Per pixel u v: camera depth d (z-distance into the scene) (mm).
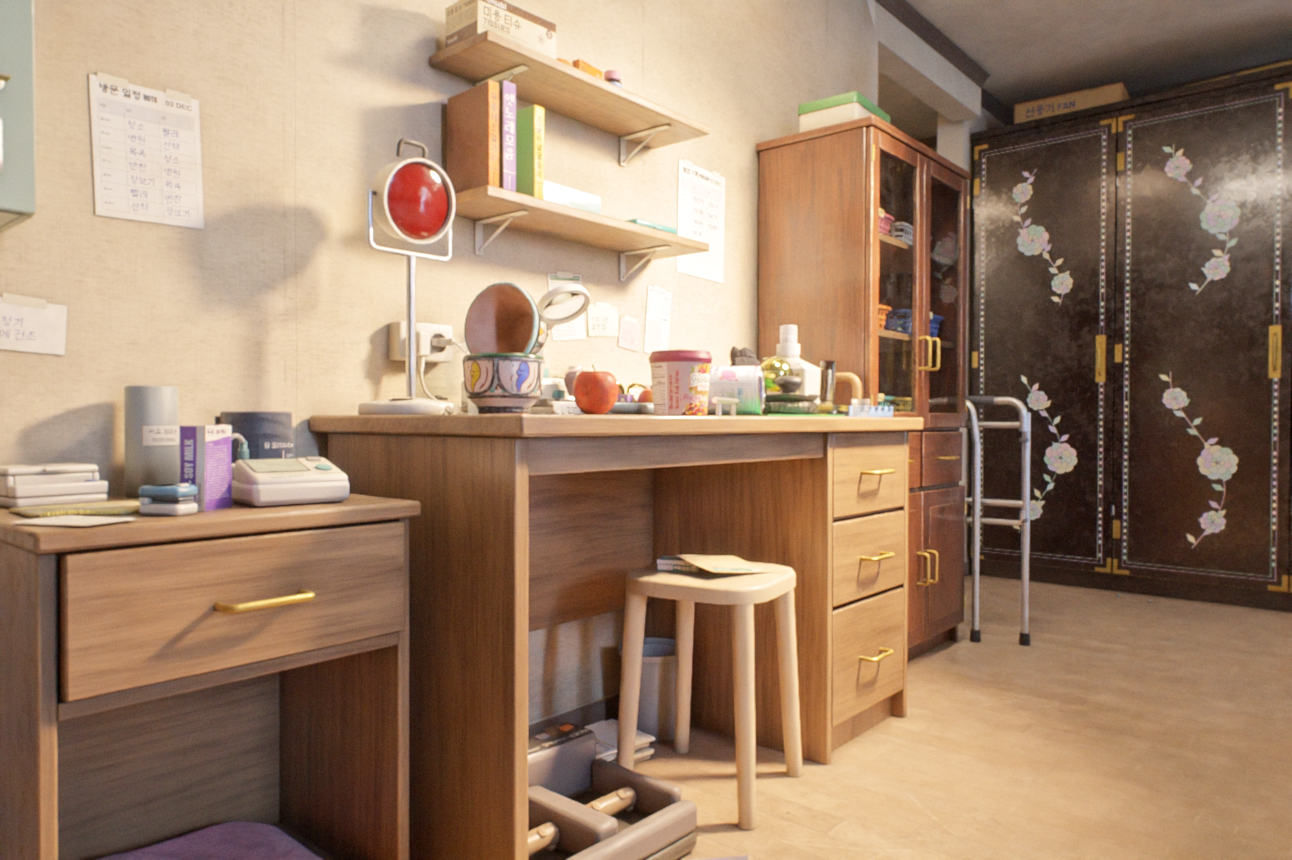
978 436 2840
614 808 1478
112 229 1265
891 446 2045
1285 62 3444
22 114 1039
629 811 1515
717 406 1582
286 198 1463
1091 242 3711
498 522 1185
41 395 1200
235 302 1400
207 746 1330
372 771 1235
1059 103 3879
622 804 1493
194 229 1351
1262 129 3319
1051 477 3825
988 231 3994
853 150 2337
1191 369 3476
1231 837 1522
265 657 1029
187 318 1344
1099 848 1480
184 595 958
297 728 1377
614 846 1313
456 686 1250
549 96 1828
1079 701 2252
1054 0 3213
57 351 1212
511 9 1639
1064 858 1445
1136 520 3609
